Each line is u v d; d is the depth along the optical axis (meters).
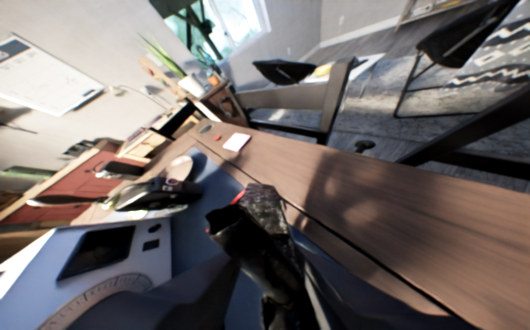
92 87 0.991
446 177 0.125
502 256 0.088
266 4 1.474
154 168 0.482
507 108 0.123
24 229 1.127
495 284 0.084
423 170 0.136
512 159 0.157
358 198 0.146
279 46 1.904
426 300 0.090
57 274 0.123
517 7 0.357
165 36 1.097
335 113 0.254
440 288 0.091
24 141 0.930
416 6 1.566
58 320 0.106
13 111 0.840
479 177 0.546
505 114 0.127
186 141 0.520
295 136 1.209
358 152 0.192
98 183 1.112
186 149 0.465
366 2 1.736
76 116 1.023
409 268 0.102
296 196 0.178
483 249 0.093
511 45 0.404
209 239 0.194
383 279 0.103
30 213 0.939
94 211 0.467
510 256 0.087
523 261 0.084
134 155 1.079
